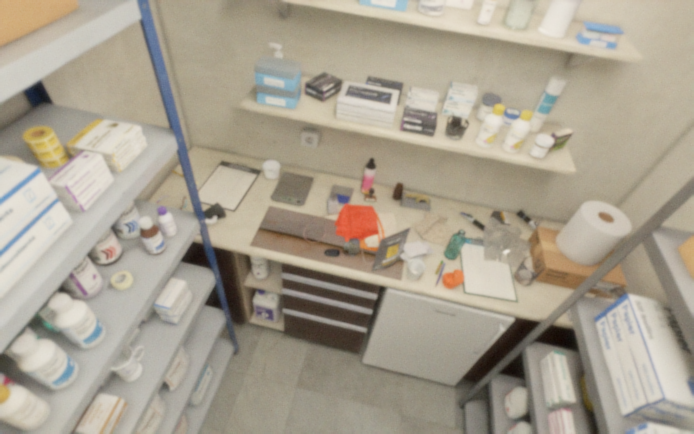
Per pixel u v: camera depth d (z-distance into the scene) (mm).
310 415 2006
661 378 919
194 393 1793
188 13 1532
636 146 1532
